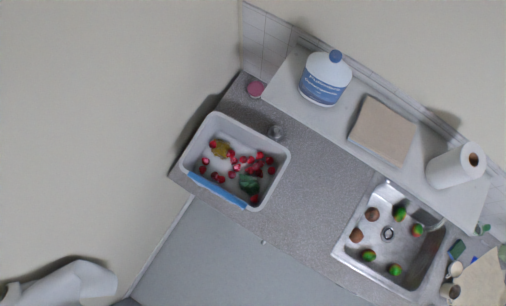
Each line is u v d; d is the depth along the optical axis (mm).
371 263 1514
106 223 1166
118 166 1018
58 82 563
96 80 676
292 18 1017
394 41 820
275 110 1527
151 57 835
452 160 825
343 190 1436
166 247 2264
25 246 712
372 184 1437
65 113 636
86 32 556
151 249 2083
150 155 1218
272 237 1394
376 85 1040
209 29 1047
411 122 1036
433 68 802
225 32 1182
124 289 1993
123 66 743
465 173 774
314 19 957
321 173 1455
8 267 666
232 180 1418
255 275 2211
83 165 816
